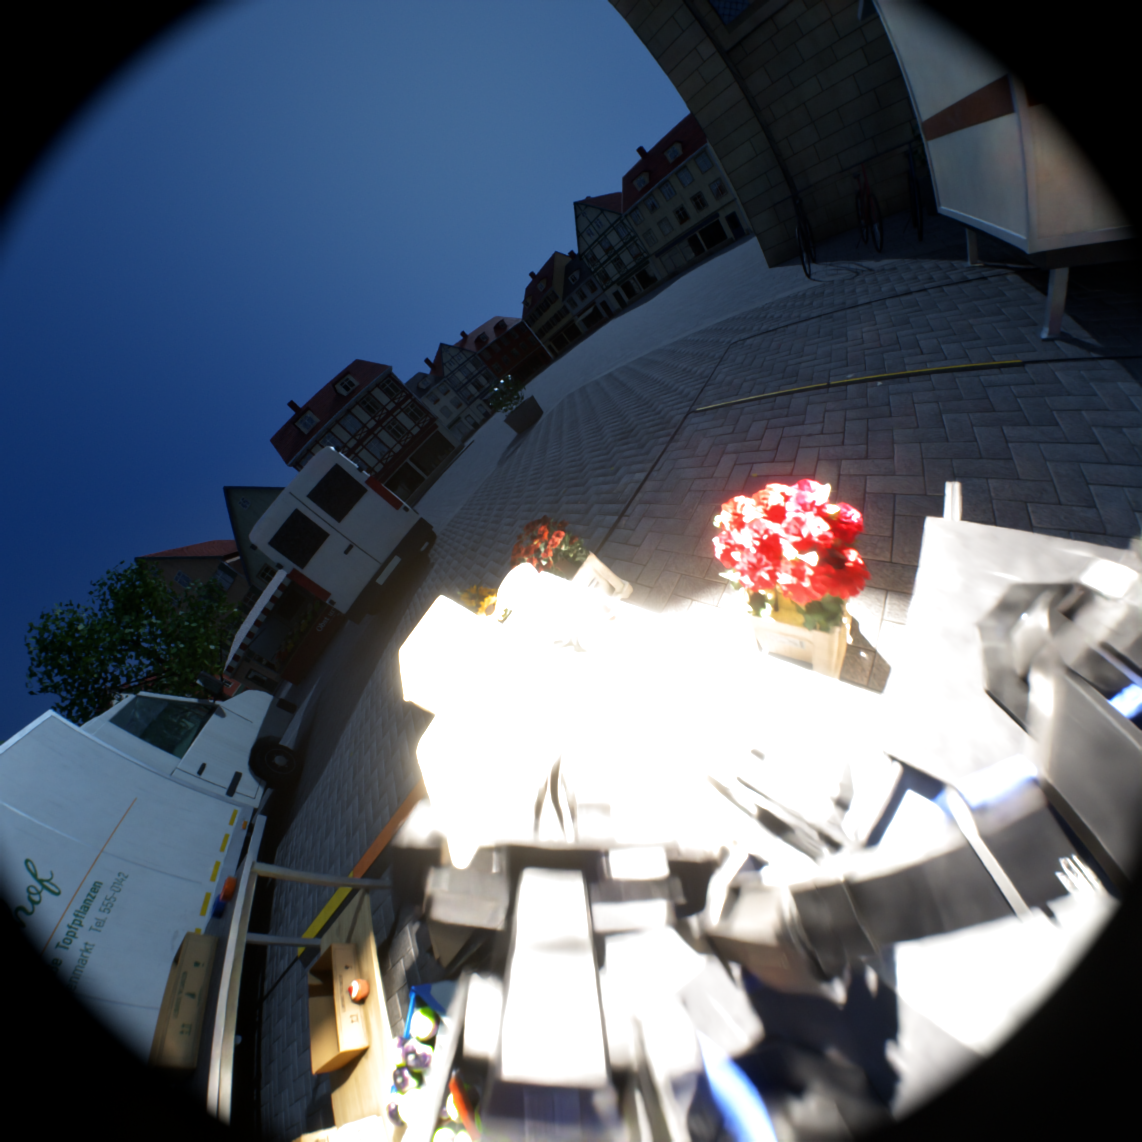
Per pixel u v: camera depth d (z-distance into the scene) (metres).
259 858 1.422
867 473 0.856
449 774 0.401
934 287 0.964
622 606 0.662
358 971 0.484
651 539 1.503
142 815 0.838
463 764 0.454
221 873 1.016
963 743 0.144
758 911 0.093
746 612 0.683
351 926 0.653
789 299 2.372
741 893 0.118
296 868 1.417
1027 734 0.099
